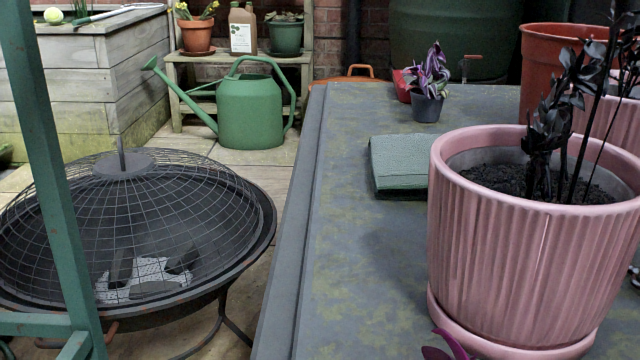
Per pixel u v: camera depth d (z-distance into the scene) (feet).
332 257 1.570
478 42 6.525
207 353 3.724
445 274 1.172
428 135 2.267
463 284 1.124
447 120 2.785
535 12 7.379
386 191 1.913
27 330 1.978
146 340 3.837
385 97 3.185
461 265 1.114
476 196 1.014
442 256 1.170
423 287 1.436
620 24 0.868
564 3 6.499
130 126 6.982
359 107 2.988
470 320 1.154
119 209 3.844
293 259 1.651
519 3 6.587
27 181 6.360
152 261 3.576
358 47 8.287
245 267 2.760
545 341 1.102
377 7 8.288
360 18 8.121
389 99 3.146
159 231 3.816
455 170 1.294
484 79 6.889
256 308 4.193
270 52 7.490
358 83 3.494
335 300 1.381
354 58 8.326
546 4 7.017
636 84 1.788
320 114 3.032
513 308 1.072
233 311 4.155
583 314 1.066
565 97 1.154
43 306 2.476
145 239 3.758
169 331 3.931
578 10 15.907
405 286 1.439
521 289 1.042
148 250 3.694
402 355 1.197
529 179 1.134
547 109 1.058
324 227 1.734
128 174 2.882
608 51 0.955
